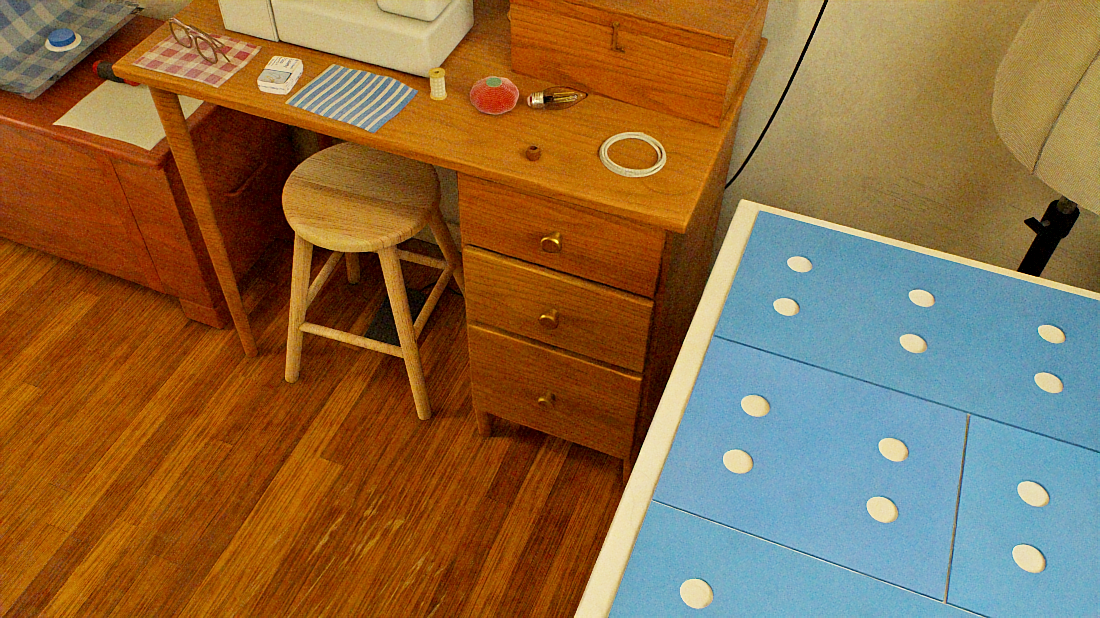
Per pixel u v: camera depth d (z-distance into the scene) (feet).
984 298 3.797
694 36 4.300
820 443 3.327
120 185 6.096
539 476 6.139
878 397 3.463
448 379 6.657
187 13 5.231
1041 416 3.414
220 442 6.288
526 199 4.468
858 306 3.761
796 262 3.940
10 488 6.041
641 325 4.782
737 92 4.791
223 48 4.994
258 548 5.781
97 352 6.787
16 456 6.200
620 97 4.706
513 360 5.417
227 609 5.520
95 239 6.708
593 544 5.820
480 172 4.403
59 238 6.897
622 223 4.338
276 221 7.186
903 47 4.986
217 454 6.226
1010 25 4.699
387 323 6.826
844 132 5.473
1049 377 3.549
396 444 6.292
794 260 3.948
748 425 3.375
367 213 5.629
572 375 5.301
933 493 3.197
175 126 5.237
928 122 5.230
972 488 3.212
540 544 5.817
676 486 3.205
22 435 6.310
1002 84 4.239
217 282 6.690
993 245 5.621
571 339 5.078
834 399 3.455
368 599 5.569
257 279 7.282
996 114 4.328
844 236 4.028
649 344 4.953
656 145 4.501
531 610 5.534
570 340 5.087
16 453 6.216
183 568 5.688
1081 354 3.608
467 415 6.453
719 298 3.800
